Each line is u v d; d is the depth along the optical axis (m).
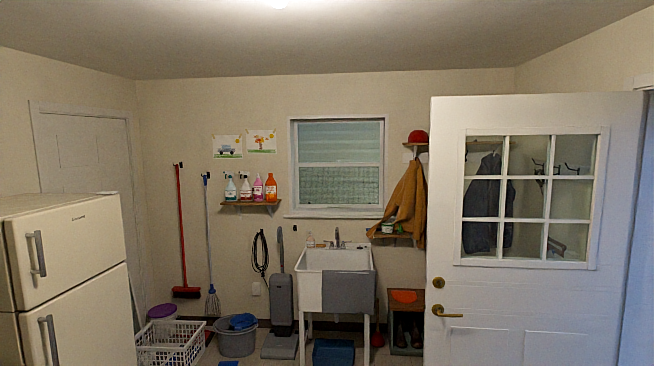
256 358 2.869
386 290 3.149
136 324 3.126
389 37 1.884
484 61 2.531
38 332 1.464
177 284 3.351
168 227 3.272
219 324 3.004
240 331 2.821
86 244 1.722
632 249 1.638
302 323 2.634
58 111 2.289
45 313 1.497
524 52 2.274
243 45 2.000
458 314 1.700
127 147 3.007
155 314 3.143
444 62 2.545
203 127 3.093
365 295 2.513
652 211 1.615
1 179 1.937
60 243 1.572
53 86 2.267
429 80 2.844
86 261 1.722
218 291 3.319
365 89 2.905
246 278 3.269
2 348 1.455
